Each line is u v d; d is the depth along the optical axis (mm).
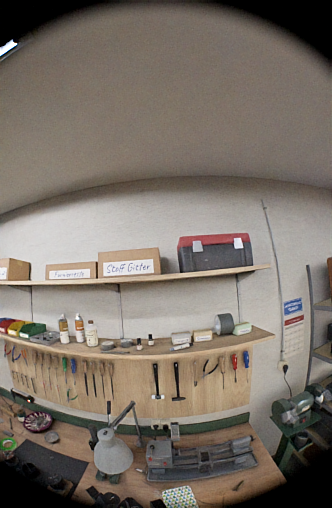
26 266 919
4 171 662
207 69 338
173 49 266
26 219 1062
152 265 704
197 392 742
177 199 1016
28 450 323
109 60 288
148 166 937
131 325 870
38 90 315
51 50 184
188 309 875
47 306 910
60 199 1073
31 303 910
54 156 704
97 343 721
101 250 969
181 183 1041
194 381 728
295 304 830
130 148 769
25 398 724
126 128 629
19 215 1079
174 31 198
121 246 968
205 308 871
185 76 377
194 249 713
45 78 280
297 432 378
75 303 908
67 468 306
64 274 718
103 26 158
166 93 457
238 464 339
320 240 910
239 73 330
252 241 937
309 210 965
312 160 723
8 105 310
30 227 1042
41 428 526
